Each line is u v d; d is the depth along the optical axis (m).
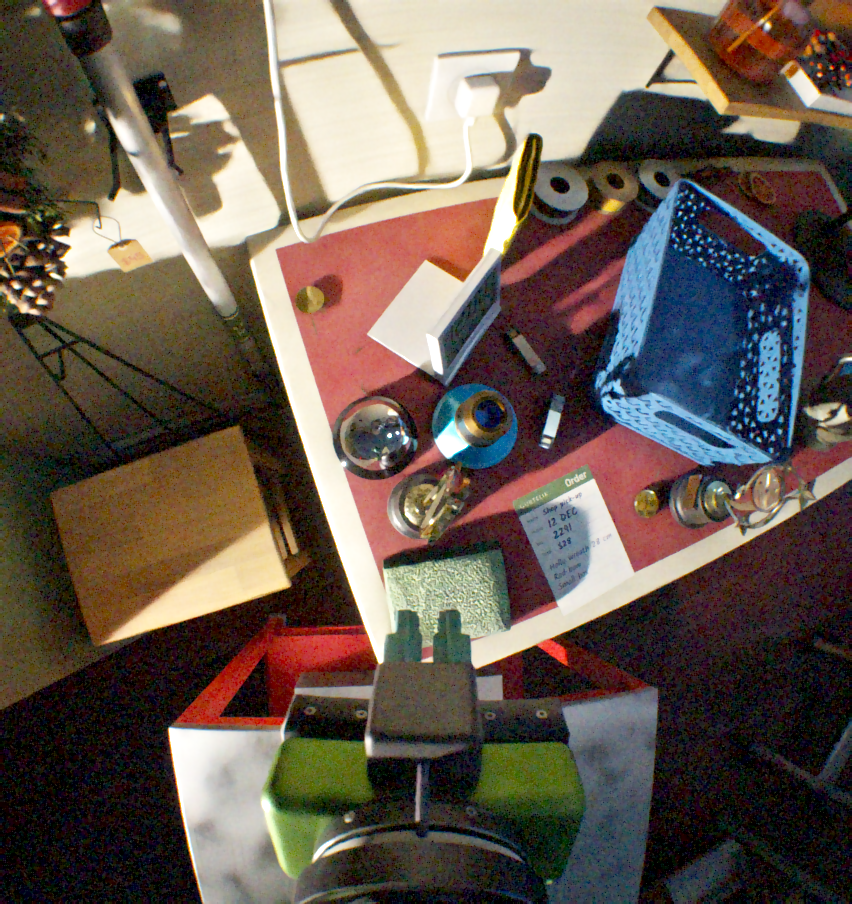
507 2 0.307
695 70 0.323
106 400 0.838
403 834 0.105
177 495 0.740
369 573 0.485
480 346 0.522
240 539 0.744
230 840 0.444
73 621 0.845
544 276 0.541
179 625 1.144
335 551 1.207
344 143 0.443
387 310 0.514
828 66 0.348
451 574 0.470
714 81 0.313
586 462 0.521
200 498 0.744
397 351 0.508
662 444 0.534
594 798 0.491
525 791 0.123
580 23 0.342
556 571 0.504
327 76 0.348
